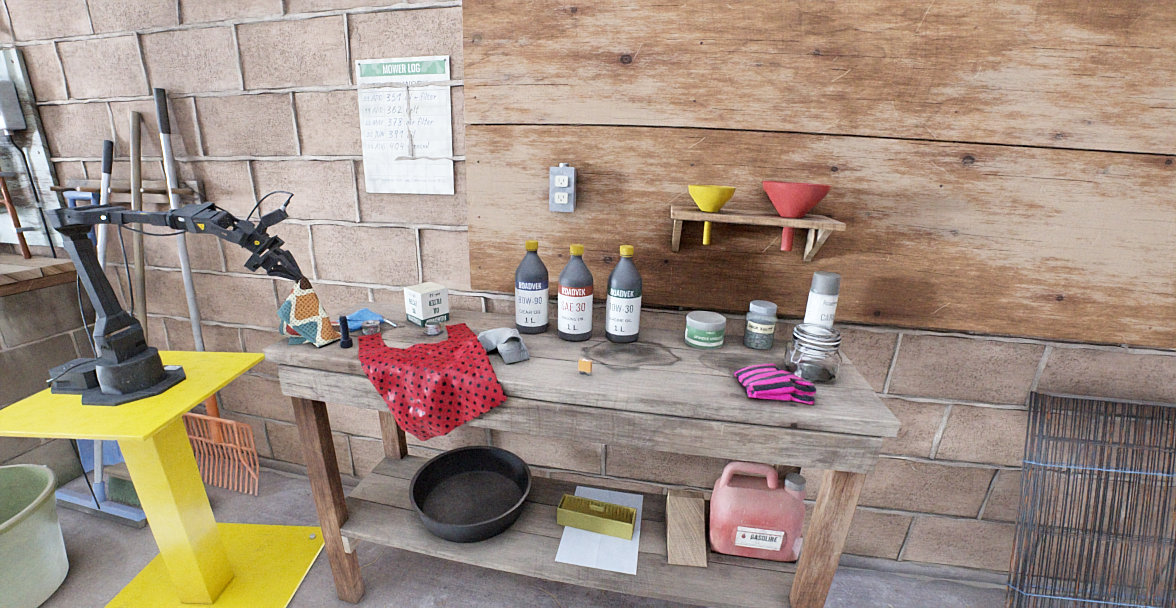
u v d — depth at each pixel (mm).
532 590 1360
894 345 1202
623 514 1248
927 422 1249
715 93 1054
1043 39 890
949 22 916
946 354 1182
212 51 1318
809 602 968
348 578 1247
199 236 1539
